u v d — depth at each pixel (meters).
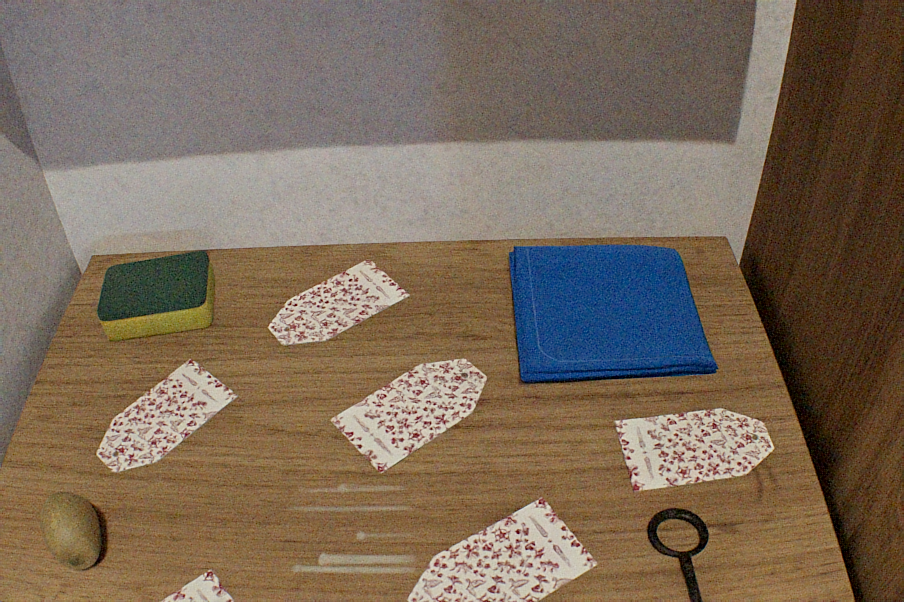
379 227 0.677
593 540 0.467
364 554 0.464
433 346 0.594
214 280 0.649
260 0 0.530
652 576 0.445
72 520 0.427
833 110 0.489
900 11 0.380
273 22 0.543
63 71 0.557
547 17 0.545
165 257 0.632
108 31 0.537
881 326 0.439
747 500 0.481
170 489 0.498
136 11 0.528
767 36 0.550
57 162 0.617
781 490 0.485
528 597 0.438
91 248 0.685
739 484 0.491
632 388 0.558
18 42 0.535
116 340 0.602
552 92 0.589
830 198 0.506
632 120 0.606
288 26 0.546
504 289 0.640
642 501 0.486
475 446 0.524
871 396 0.451
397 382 0.567
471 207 0.664
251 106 0.591
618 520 0.477
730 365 0.571
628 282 0.625
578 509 0.484
